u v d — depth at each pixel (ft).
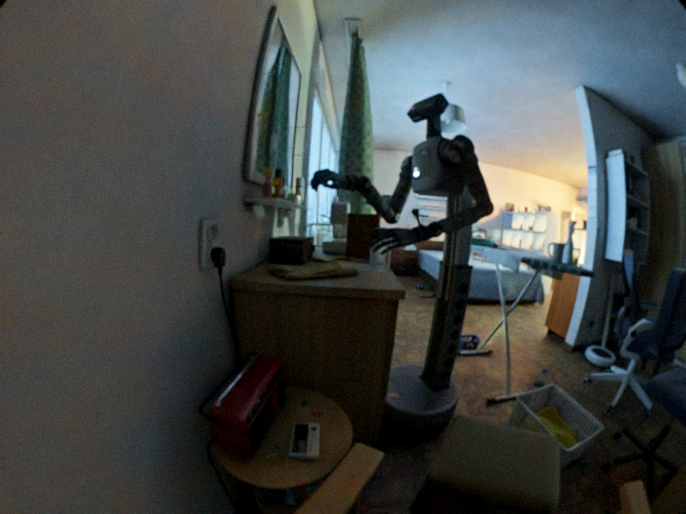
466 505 1.305
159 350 1.146
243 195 2.267
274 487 1.015
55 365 0.444
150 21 0.575
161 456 0.937
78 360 0.572
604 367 3.909
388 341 2.046
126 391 0.825
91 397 0.593
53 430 0.325
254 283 1.973
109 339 0.778
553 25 2.266
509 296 9.830
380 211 3.364
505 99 6.499
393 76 6.663
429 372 3.687
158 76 0.838
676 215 2.623
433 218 15.320
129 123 0.770
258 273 2.282
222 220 1.910
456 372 5.092
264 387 1.458
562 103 5.218
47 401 0.352
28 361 0.316
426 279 13.893
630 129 3.687
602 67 2.512
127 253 0.921
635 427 1.628
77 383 0.537
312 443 1.366
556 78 4.121
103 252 0.763
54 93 0.302
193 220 1.497
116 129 0.701
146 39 0.624
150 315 1.095
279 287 1.966
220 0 0.995
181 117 1.154
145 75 0.745
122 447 0.673
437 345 3.539
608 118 3.803
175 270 1.334
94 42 0.352
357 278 2.269
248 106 2.033
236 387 1.380
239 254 2.293
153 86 0.834
